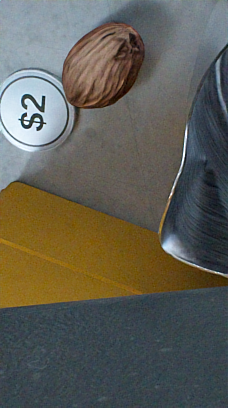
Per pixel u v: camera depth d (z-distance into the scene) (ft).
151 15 0.985
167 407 0.220
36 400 0.227
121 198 1.061
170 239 0.788
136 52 0.951
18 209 1.008
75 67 0.952
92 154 1.049
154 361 0.236
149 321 0.252
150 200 1.055
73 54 0.961
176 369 0.232
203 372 0.230
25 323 0.258
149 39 0.994
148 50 0.998
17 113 1.038
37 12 1.005
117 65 0.945
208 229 0.832
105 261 0.965
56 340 0.249
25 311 0.264
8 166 1.071
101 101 0.972
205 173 0.911
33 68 1.024
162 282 0.963
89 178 1.059
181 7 0.977
